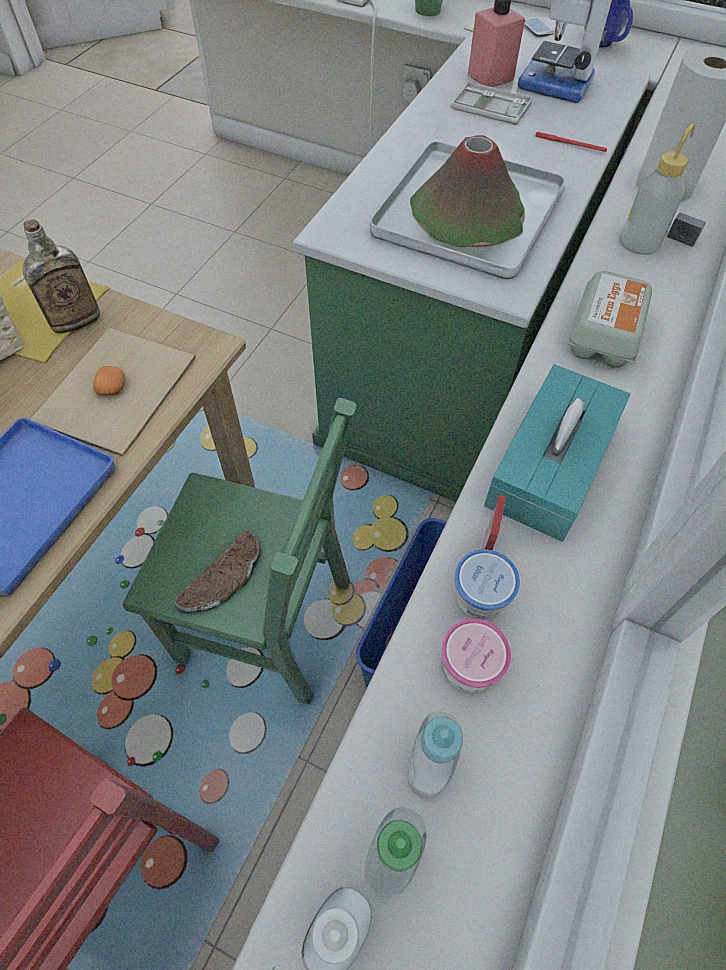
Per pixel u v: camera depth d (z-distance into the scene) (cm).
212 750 131.2
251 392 181.1
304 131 231.5
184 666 140.2
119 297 120.0
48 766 100.6
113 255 211.3
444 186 117.8
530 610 84.1
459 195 116.2
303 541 100.0
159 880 119.2
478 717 76.9
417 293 117.8
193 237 216.4
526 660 80.6
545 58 143.5
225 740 132.2
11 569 90.5
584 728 75.3
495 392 128.4
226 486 128.0
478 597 78.5
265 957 64.5
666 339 110.0
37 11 271.2
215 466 167.8
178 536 122.0
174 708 135.5
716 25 161.9
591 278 118.0
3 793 98.5
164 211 223.7
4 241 214.5
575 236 130.9
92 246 213.6
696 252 122.1
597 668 80.2
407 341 128.4
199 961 113.0
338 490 164.2
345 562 153.6
